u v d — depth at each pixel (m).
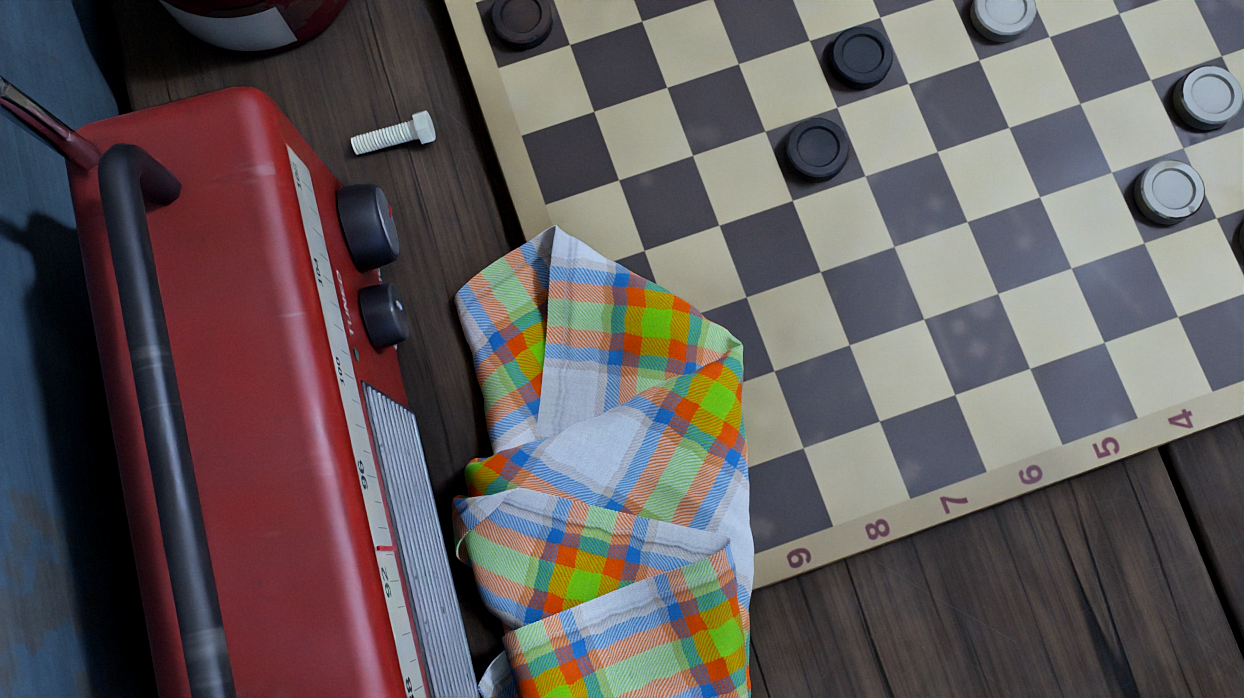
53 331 0.403
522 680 0.432
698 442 0.452
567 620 0.448
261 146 0.363
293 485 0.339
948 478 0.469
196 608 0.292
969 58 0.507
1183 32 0.508
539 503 0.452
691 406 0.452
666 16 0.513
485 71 0.508
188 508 0.299
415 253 0.505
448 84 0.521
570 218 0.494
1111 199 0.492
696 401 0.452
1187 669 0.464
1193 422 0.472
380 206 0.435
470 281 0.490
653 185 0.496
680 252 0.490
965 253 0.488
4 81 0.308
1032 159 0.497
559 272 0.473
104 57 0.542
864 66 0.499
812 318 0.483
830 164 0.488
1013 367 0.478
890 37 0.509
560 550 0.456
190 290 0.352
